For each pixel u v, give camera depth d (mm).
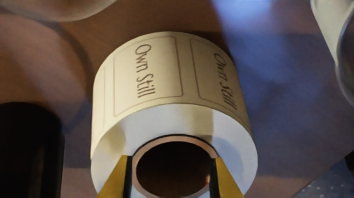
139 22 312
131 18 311
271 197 389
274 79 337
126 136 282
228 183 260
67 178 369
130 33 316
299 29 320
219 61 311
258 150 366
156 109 274
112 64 313
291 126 357
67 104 338
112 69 310
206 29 317
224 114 278
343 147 368
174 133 283
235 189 255
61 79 329
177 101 274
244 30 319
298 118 354
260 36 321
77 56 321
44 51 319
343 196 597
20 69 324
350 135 363
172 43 308
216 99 282
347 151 370
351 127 360
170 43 307
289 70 335
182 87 282
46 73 326
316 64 333
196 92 281
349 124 359
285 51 328
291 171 377
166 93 279
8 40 314
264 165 373
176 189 309
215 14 312
